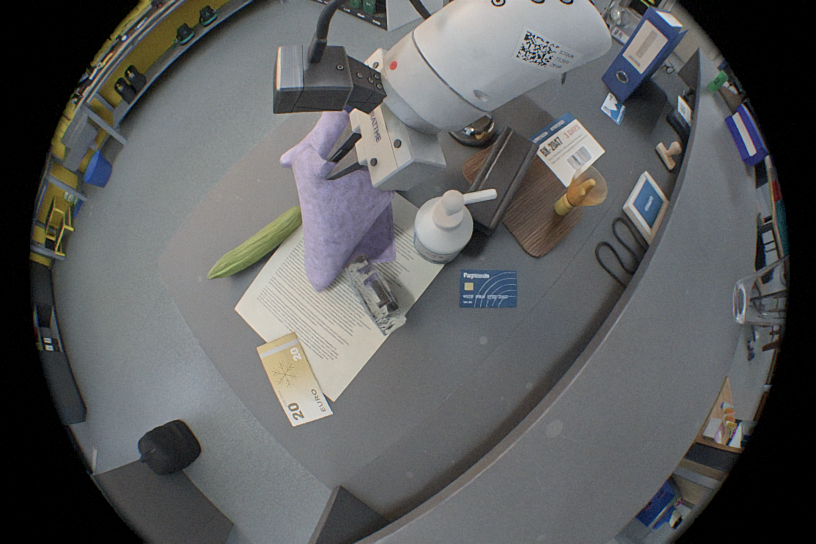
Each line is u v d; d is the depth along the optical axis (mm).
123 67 1078
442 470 413
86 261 1335
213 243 464
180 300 449
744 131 208
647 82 543
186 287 452
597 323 448
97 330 1260
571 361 439
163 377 1242
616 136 503
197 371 1257
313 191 297
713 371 200
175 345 1273
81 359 1209
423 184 478
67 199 1249
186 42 1387
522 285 456
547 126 495
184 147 1444
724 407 728
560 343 443
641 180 468
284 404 425
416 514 194
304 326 445
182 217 1375
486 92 151
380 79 175
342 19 1594
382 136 201
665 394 200
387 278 456
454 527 185
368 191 329
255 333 443
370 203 346
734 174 244
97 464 1008
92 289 1304
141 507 548
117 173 1439
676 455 186
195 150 1437
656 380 202
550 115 504
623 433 196
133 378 1228
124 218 1380
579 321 448
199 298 450
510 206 470
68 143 899
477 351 442
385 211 466
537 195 474
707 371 201
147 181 1416
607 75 501
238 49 1575
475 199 303
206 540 766
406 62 151
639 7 1572
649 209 458
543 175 479
